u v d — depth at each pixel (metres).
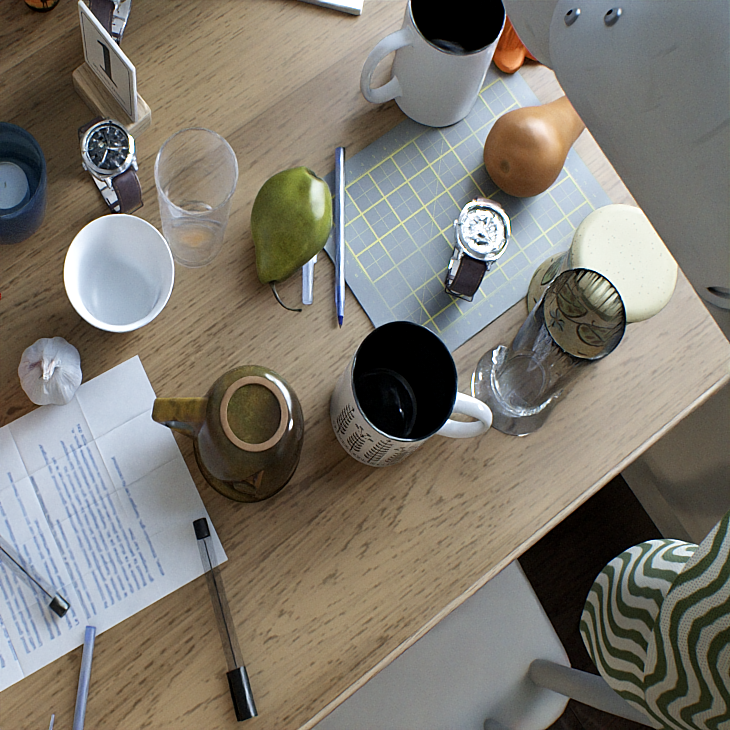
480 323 0.918
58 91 0.955
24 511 0.860
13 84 0.954
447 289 0.925
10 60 0.960
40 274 0.911
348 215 0.937
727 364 0.924
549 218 0.946
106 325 0.844
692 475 1.327
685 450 1.314
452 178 0.951
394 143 0.957
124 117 0.923
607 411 0.908
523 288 0.929
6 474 0.867
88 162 0.861
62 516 0.861
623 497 1.659
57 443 0.875
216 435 0.808
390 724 1.112
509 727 1.118
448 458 0.890
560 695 1.129
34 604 0.843
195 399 0.826
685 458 1.323
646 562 0.745
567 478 0.891
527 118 0.896
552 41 0.337
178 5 0.983
